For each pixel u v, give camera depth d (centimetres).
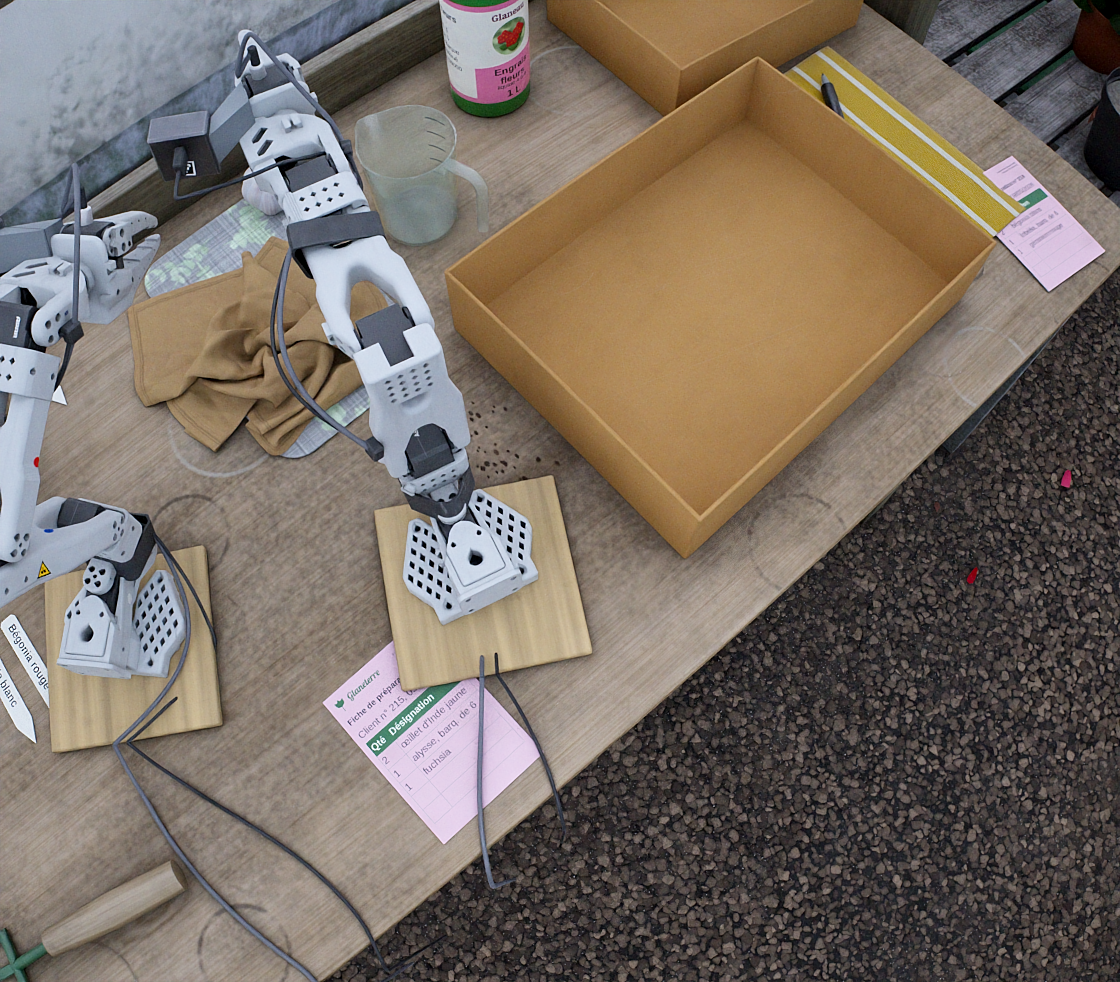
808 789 152.3
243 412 81.6
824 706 157.2
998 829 148.8
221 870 68.7
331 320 56.4
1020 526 168.4
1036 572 165.1
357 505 79.3
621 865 148.5
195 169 59.8
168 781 71.1
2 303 52.0
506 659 73.6
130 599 70.9
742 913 145.3
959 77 97.5
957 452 173.8
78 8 110.8
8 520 52.3
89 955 66.0
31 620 75.8
